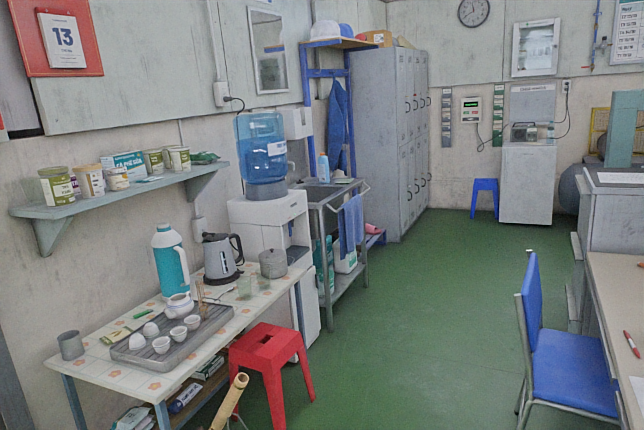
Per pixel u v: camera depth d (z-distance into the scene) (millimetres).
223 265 2042
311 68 3257
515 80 4406
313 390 2154
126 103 1802
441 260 3696
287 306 2341
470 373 2263
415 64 4256
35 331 1546
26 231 1499
